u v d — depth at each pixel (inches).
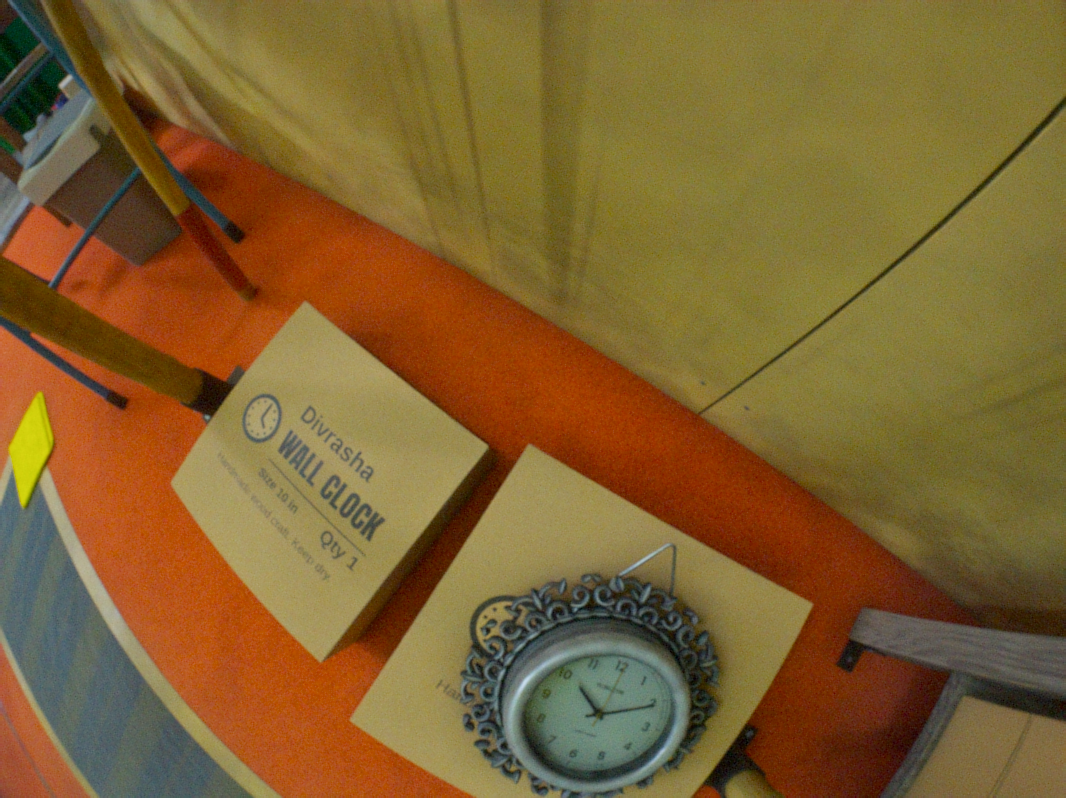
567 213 12.67
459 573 14.11
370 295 21.54
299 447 15.59
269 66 12.83
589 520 14.65
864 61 3.94
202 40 12.57
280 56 11.85
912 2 2.56
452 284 21.64
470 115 10.80
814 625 16.39
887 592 16.57
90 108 11.84
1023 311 4.71
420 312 21.18
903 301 7.16
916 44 3.07
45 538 16.69
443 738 12.19
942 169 4.37
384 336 20.82
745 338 12.47
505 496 14.91
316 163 19.90
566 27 6.65
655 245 11.54
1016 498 7.79
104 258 23.79
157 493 18.24
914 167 4.77
